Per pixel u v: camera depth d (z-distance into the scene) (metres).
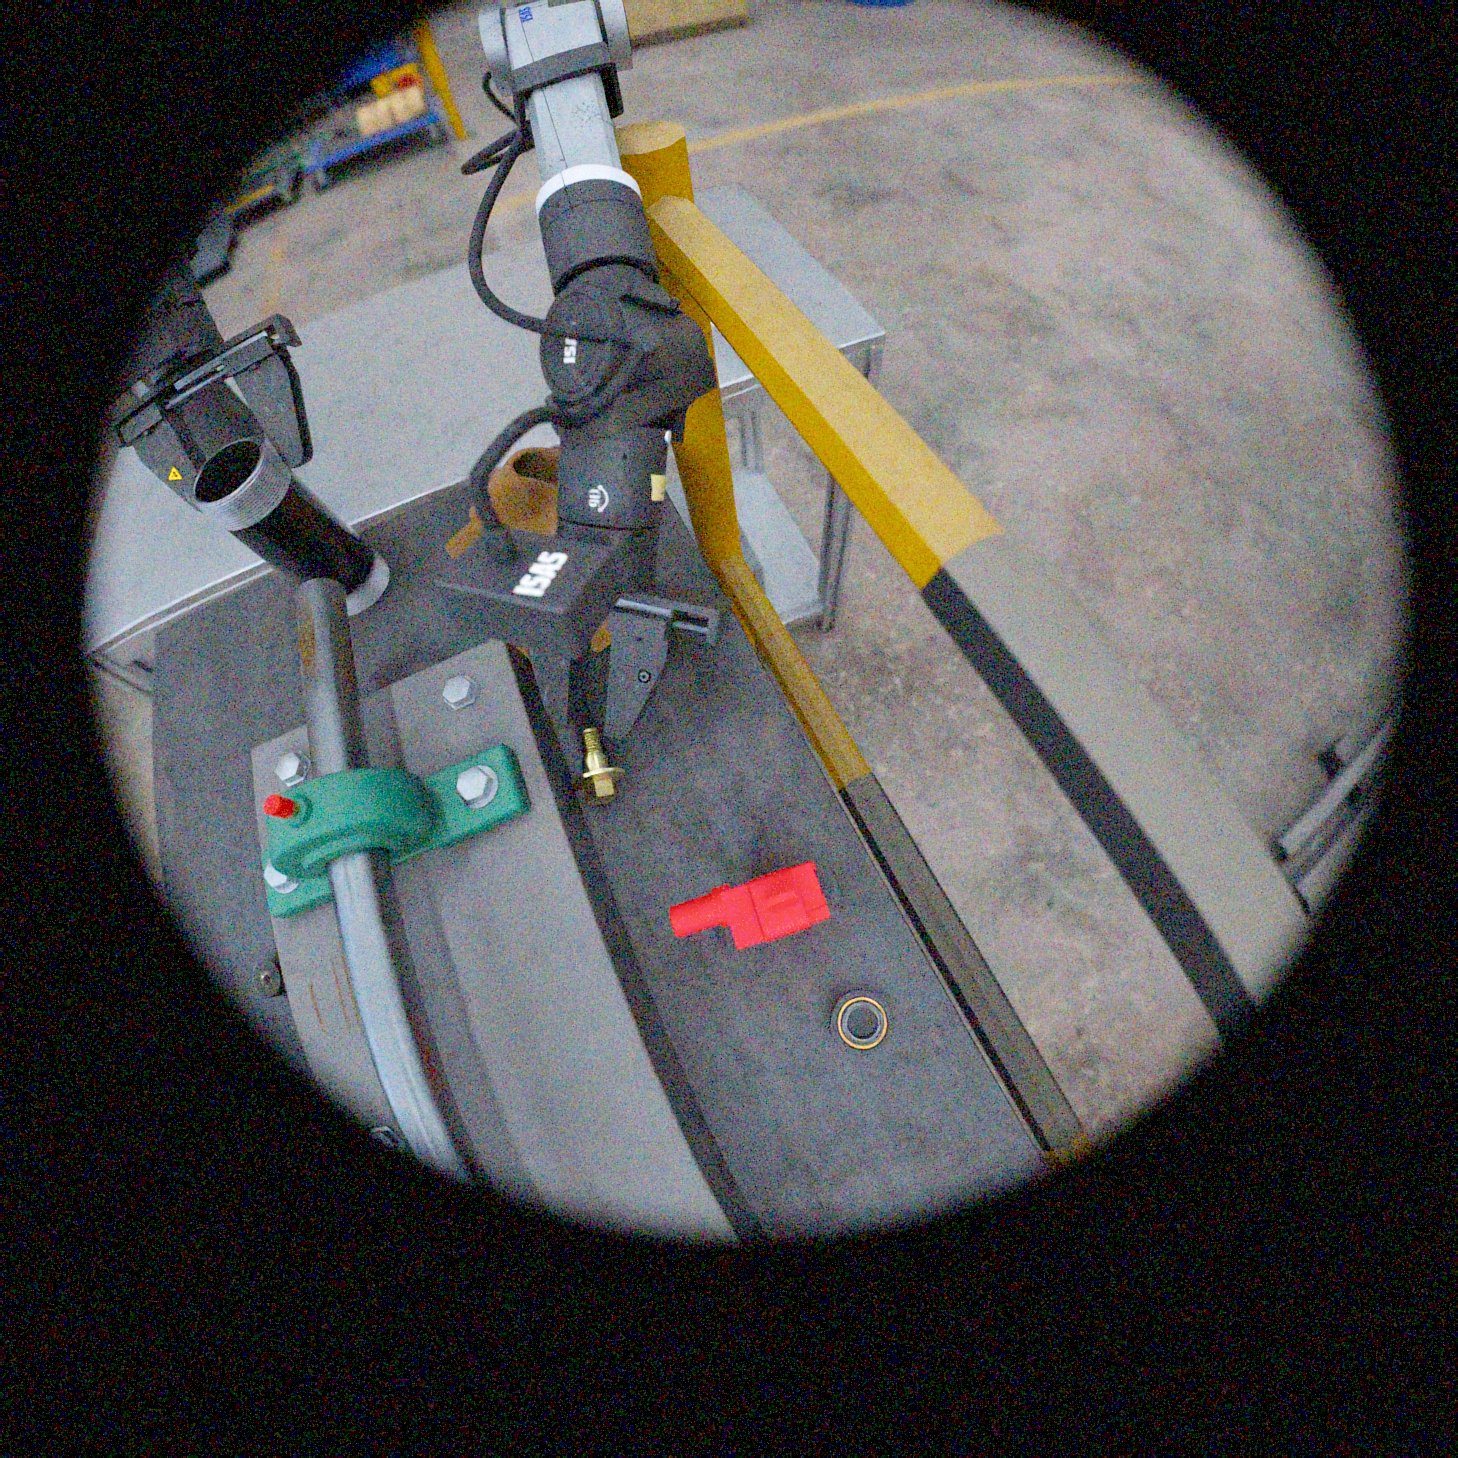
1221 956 0.145
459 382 0.646
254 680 0.429
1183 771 0.167
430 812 0.295
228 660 0.440
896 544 0.235
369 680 0.423
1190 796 0.161
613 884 0.344
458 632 0.438
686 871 0.345
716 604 0.319
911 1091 0.279
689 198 0.380
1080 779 0.181
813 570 1.224
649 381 0.290
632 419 0.285
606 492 0.294
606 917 0.308
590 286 0.264
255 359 0.338
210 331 0.329
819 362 0.268
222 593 0.547
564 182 0.275
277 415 0.357
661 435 0.304
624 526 0.303
